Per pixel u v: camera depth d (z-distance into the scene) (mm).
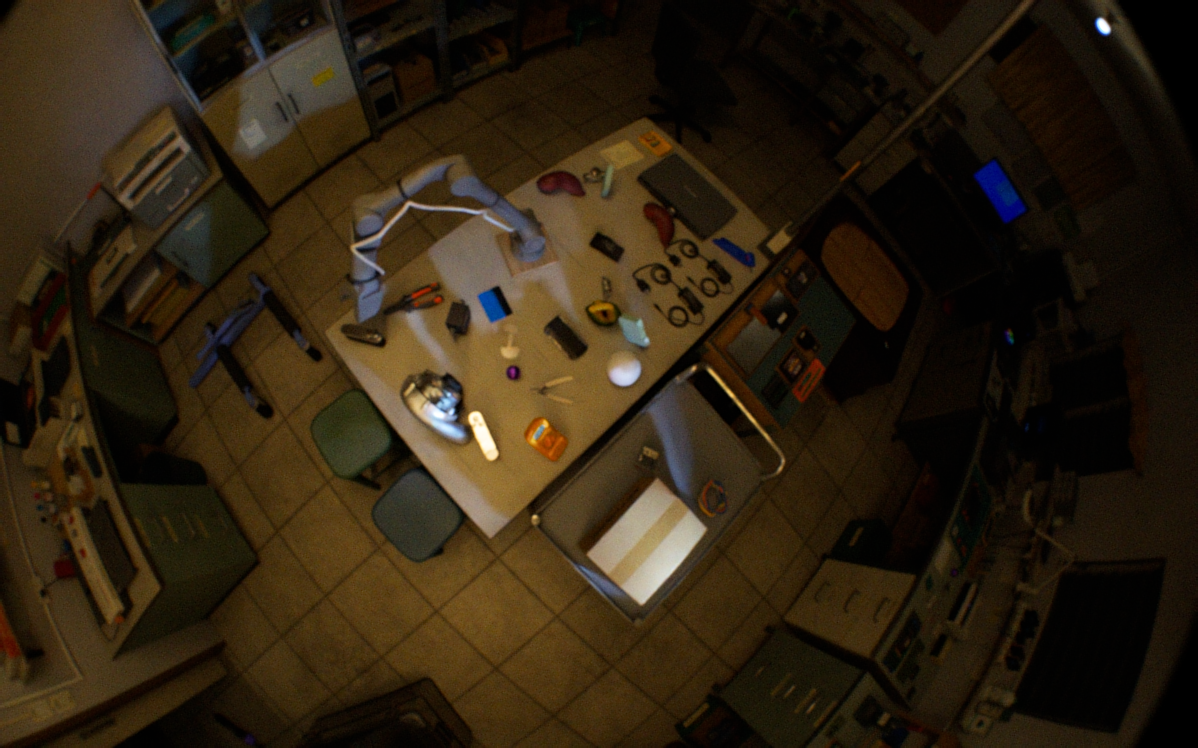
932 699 1000
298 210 1927
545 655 1647
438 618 1622
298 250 1880
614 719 1606
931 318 2453
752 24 2491
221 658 1360
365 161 2045
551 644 1663
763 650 1639
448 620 1626
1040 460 1302
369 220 740
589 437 1128
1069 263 1294
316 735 1175
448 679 1560
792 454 2013
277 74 1196
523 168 2156
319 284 1860
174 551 978
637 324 1093
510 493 1068
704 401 1131
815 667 1290
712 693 1687
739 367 1179
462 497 1049
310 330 1806
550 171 1299
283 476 1646
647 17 2760
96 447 828
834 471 2032
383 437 1335
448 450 1070
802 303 1273
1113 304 924
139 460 1409
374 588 1608
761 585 1842
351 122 1796
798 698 1212
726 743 1512
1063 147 925
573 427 1128
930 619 1142
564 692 1614
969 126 1627
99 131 755
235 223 1545
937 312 2487
